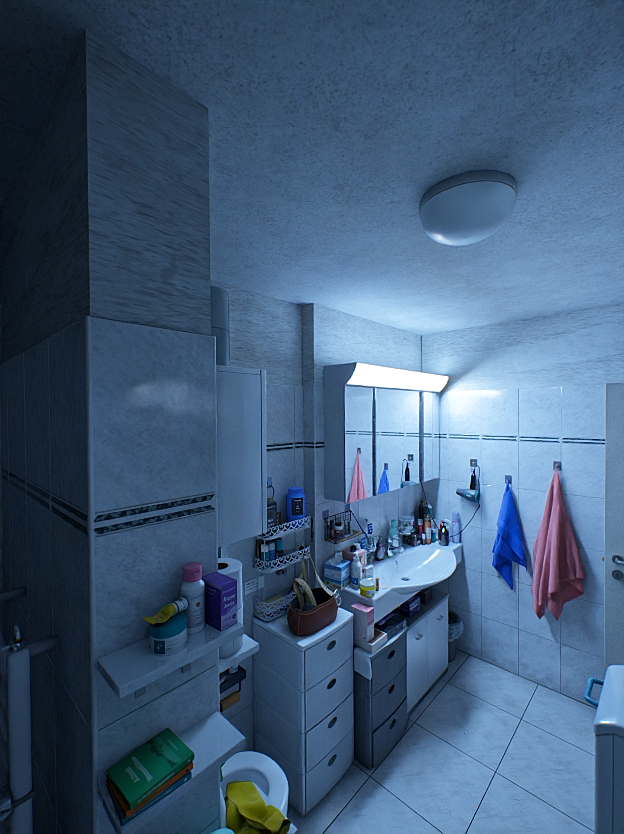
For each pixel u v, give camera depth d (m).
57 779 0.800
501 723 2.255
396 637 2.109
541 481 2.548
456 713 2.332
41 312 0.866
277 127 0.849
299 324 2.239
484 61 0.693
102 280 0.648
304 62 0.692
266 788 1.469
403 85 0.742
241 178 1.032
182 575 0.749
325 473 2.253
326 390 2.238
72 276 0.699
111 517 0.653
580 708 2.365
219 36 0.643
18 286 1.041
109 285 0.656
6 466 1.171
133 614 0.681
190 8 0.599
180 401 0.744
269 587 2.070
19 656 0.658
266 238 1.385
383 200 1.143
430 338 3.083
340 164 0.976
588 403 2.365
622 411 2.122
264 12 0.605
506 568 2.667
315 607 1.834
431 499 3.090
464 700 2.437
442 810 1.764
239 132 0.863
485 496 2.799
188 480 0.757
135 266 0.688
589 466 2.367
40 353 0.845
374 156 0.947
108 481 0.649
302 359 2.267
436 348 3.049
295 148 0.916
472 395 2.852
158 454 0.712
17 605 1.081
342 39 0.650
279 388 2.116
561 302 2.222
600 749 1.256
